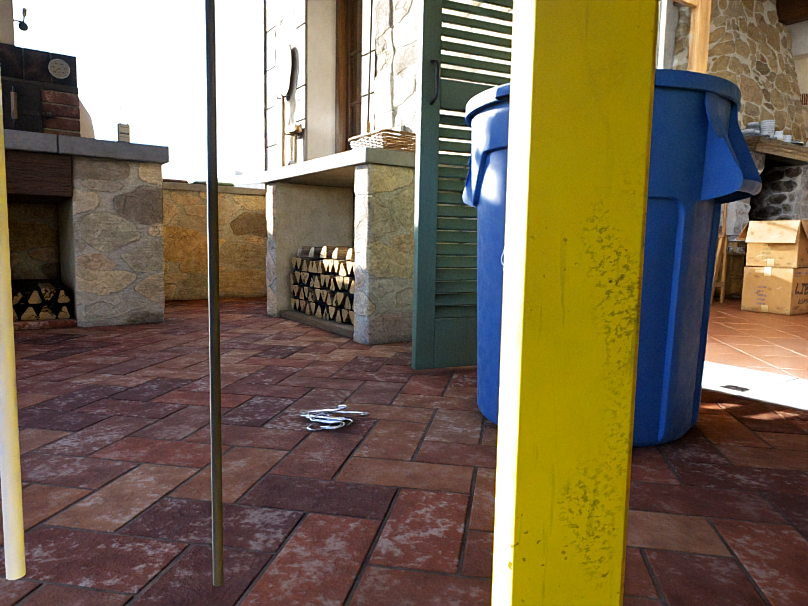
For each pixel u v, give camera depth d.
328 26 4.446
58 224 3.826
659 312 1.344
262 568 0.851
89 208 3.038
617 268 0.156
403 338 2.812
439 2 1.990
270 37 4.893
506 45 2.109
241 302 4.445
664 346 1.362
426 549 0.910
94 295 3.093
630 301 0.157
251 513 1.018
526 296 0.158
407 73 3.296
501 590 0.178
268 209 3.624
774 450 1.388
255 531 0.956
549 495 0.163
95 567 0.844
